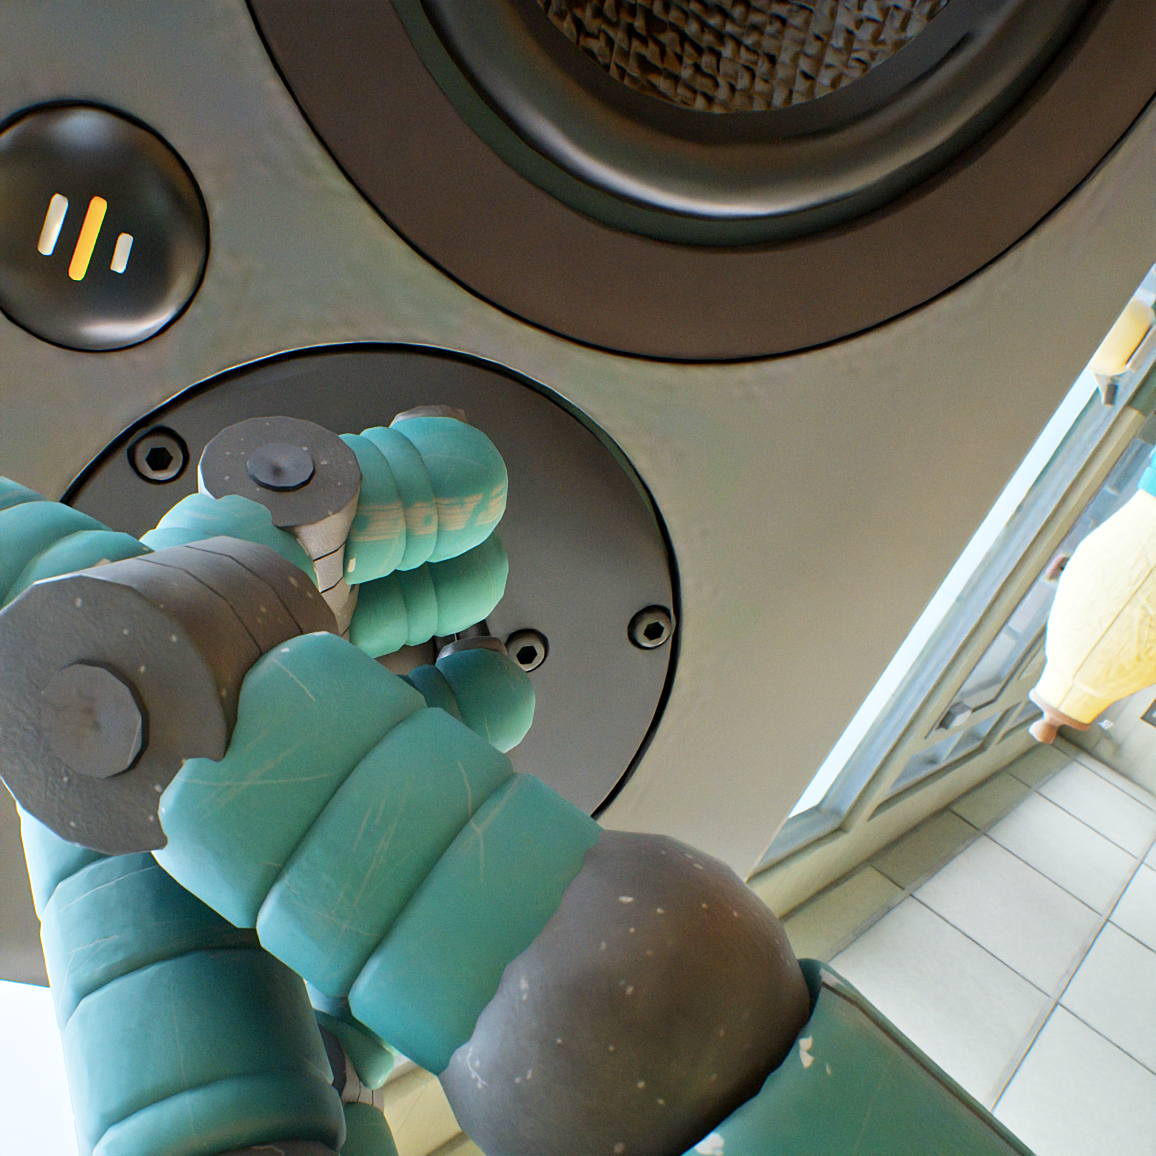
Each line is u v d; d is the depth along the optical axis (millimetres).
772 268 188
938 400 206
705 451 200
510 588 204
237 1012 83
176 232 162
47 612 74
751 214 183
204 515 110
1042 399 211
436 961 71
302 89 160
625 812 234
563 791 228
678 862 75
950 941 4621
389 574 136
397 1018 74
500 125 171
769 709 230
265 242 167
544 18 169
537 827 74
